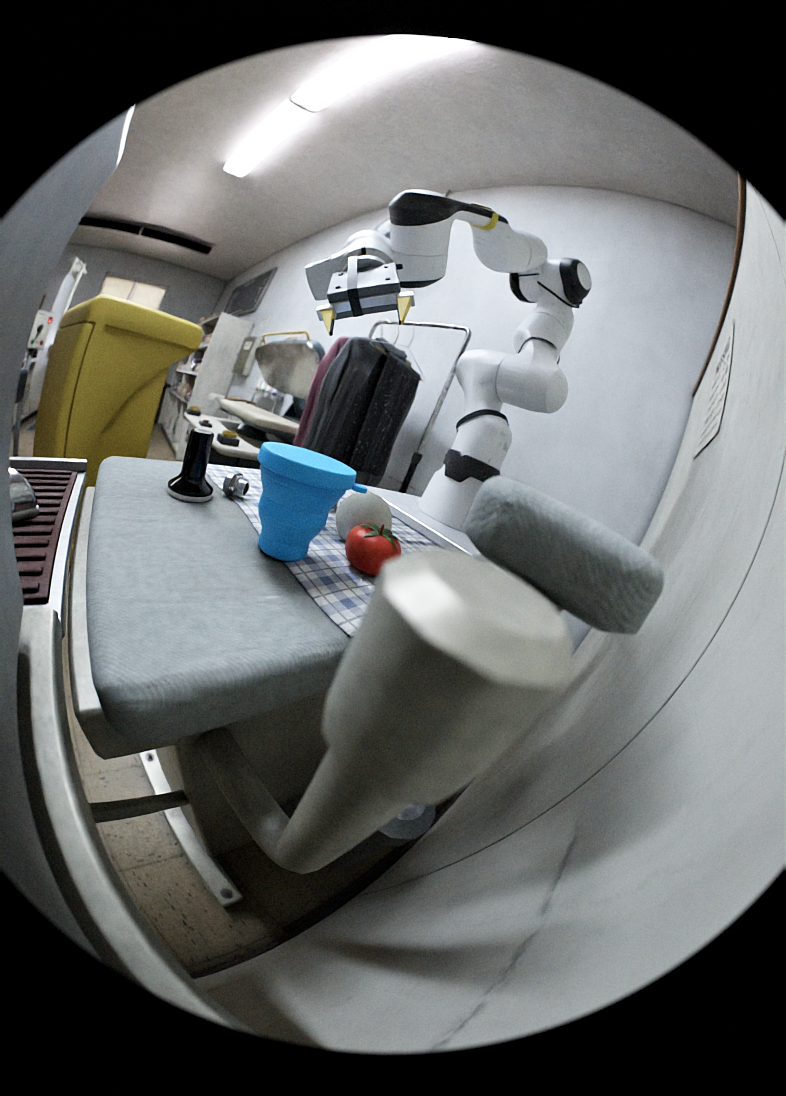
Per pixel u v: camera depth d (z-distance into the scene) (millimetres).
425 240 319
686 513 407
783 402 96
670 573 363
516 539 127
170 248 2542
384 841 264
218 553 240
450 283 1342
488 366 543
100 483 246
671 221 477
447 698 53
